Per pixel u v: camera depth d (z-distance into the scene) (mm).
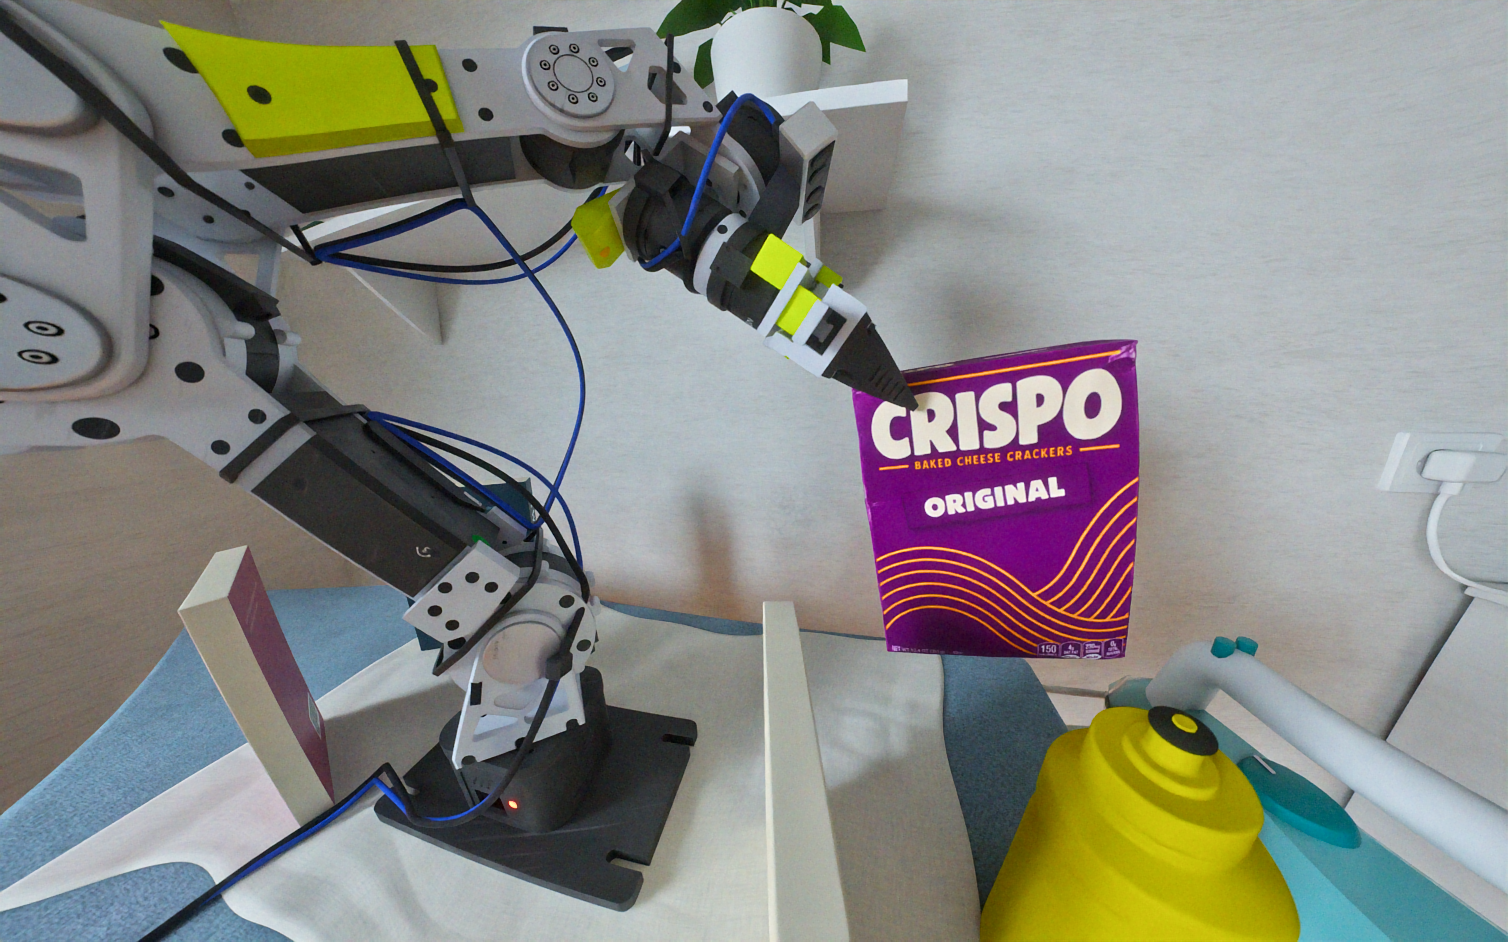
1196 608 458
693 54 451
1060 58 367
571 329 574
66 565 478
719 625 437
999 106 394
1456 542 368
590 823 212
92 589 494
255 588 221
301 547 772
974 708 309
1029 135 394
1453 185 311
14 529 452
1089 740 124
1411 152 311
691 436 567
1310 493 396
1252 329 380
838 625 582
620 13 456
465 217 414
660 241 220
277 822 194
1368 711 427
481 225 442
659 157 214
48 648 472
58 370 95
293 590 468
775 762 104
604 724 260
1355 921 126
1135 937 96
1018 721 292
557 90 157
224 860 177
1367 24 301
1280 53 317
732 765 266
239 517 659
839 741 285
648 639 410
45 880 178
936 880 187
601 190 280
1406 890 133
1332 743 140
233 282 128
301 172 131
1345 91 312
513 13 485
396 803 203
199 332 114
